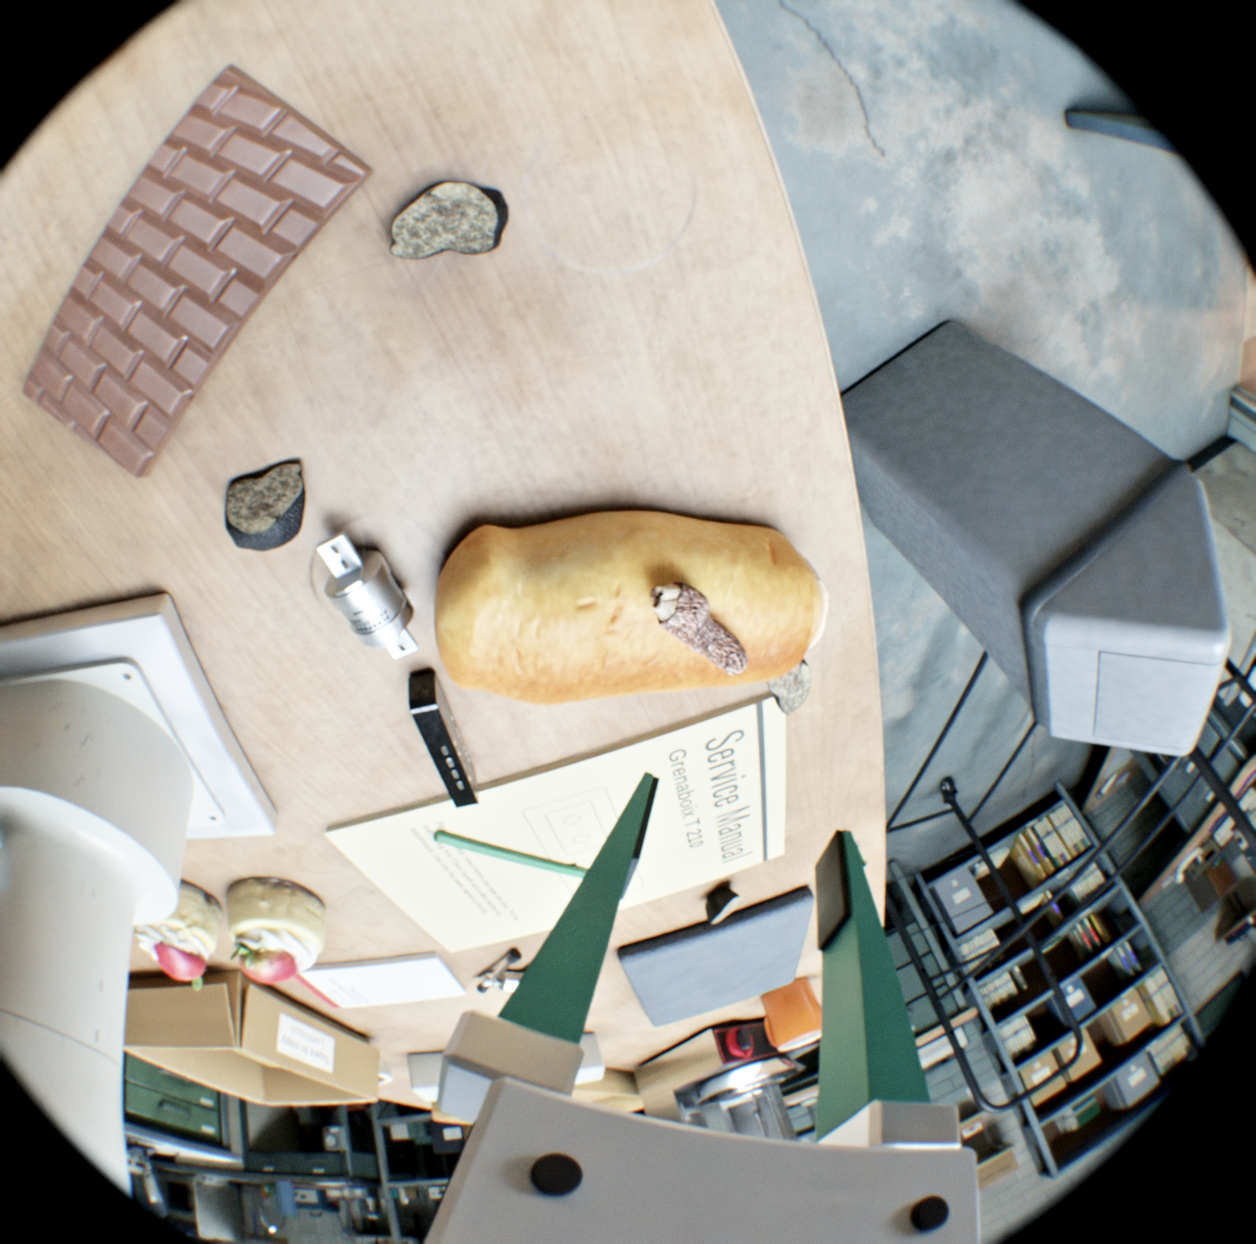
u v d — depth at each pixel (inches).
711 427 10.92
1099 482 28.56
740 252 9.05
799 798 19.08
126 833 8.90
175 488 9.25
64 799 8.12
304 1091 24.28
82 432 7.88
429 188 7.55
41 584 9.37
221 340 7.85
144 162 5.92
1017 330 44.96
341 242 7.72
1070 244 39.94
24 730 8.63
